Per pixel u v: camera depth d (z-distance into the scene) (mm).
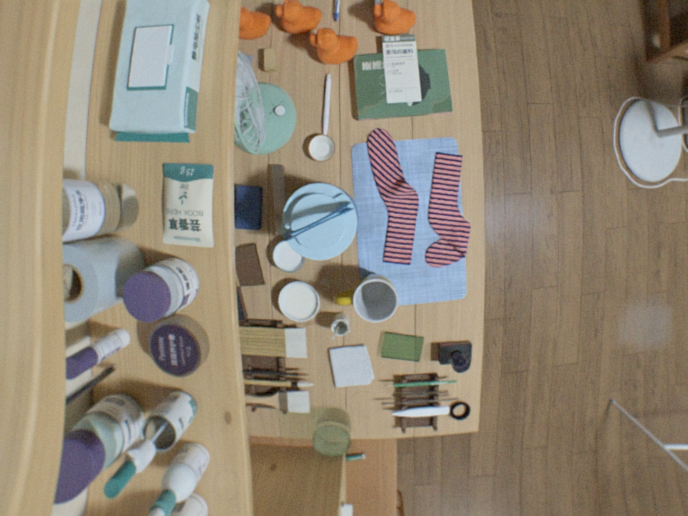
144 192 460
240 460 424
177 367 408
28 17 172
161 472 420
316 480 707
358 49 903
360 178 871
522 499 1466
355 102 890
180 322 419
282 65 898
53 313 166
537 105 1658
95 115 469
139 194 459
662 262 1586
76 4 188
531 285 1577
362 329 838
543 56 1682
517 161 1632
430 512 1459
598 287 1575
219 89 474
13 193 163
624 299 1568
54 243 171
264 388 812
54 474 163
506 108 1655
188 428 428
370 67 878
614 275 1581
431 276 850
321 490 677
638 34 1702
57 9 174
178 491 362
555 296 1572
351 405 817
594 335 1551
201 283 449
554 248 1594
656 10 1719
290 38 905
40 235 162
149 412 429
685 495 1475
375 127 885
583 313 1563
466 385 824
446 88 875
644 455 1489
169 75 435
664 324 1554
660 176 1601
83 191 352
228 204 460
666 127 1612
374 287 839
